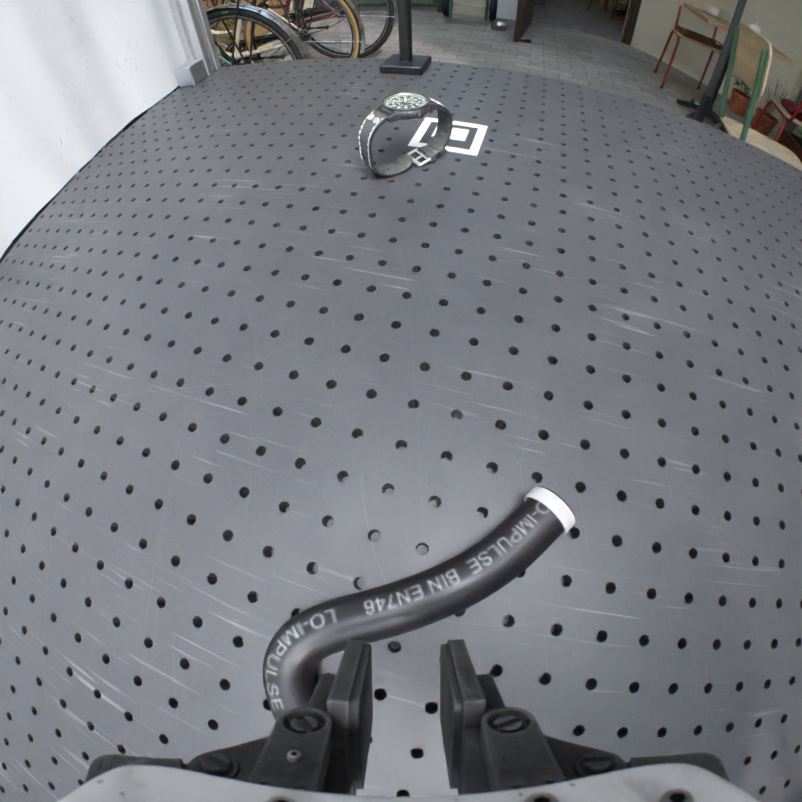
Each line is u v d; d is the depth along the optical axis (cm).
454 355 23.9
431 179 32.4
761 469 19.6
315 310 25.8
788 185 36.1
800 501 18.3
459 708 7.4
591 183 32.4
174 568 18.3
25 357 25.2
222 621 17.1
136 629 16.5
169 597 17.5
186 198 33.2
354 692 7.9
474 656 16.3
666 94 209.6
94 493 20.1
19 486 20.0
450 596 15.6
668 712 13.9
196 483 20.5
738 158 37.8
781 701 12.6
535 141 35.9
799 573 16.2
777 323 24.9
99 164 39.8
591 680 15.8
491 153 34.5
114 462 21.0
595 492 19.8
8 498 19.6
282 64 50.5
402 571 18.4
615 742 13.5
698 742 12.6
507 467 20.7
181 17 41.7
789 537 17.4
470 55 224.4
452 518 19.5
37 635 15.5
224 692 15.3
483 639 16.7
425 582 16.1
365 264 27.6
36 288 29.2
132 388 23.5
